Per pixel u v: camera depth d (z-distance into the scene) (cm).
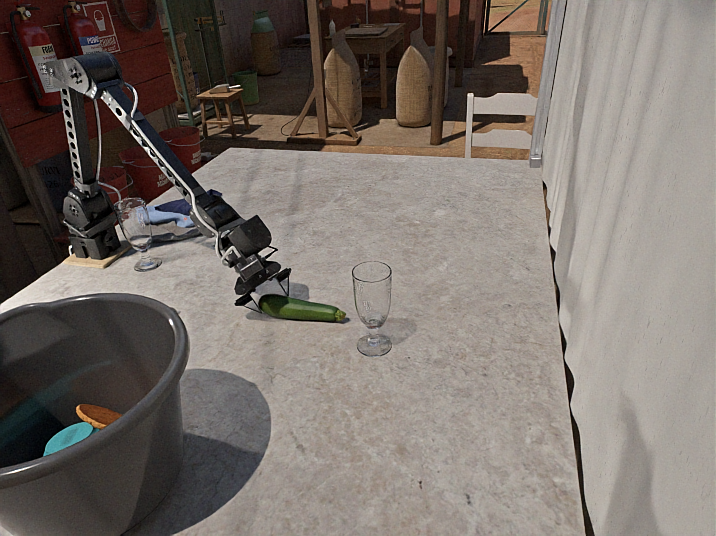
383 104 596.4
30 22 232.5
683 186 48.3
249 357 102.9
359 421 87.4
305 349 104.2
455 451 81.3
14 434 78.1
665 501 45.0
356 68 520.2
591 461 72.1
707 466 38.4
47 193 266.2
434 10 754.4
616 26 86.6
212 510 74.5
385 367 98.5
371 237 144.7
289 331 109.6
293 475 78.9
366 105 614.8
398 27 622.9
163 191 314.4
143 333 81.5
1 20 232.2
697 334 43.4
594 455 70.7
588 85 109.9
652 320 53.4
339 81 508.4
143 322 80.5
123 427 58.0
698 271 44.2
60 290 128.1
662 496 45.8
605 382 69.3
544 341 103.0
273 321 112.9
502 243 138.2
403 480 77.2
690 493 40.6
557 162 147.2
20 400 78.9
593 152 90.9
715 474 37.4
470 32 759.8
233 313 116.2
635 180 64.0
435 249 137.1
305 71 820.9
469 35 762.2
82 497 61.6
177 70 547.7
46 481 57.3
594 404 74.5
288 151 214.1
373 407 89.9
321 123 489.3
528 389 92.0
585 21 121.9
